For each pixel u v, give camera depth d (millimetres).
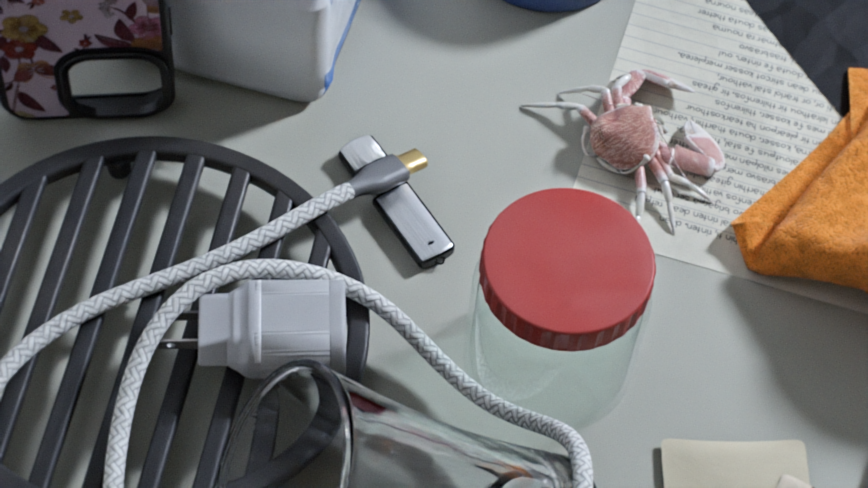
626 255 781
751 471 819
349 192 857
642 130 886
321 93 899
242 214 875
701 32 939
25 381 810
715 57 932
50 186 877
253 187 883
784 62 932
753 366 851
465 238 875
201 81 910
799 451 828
